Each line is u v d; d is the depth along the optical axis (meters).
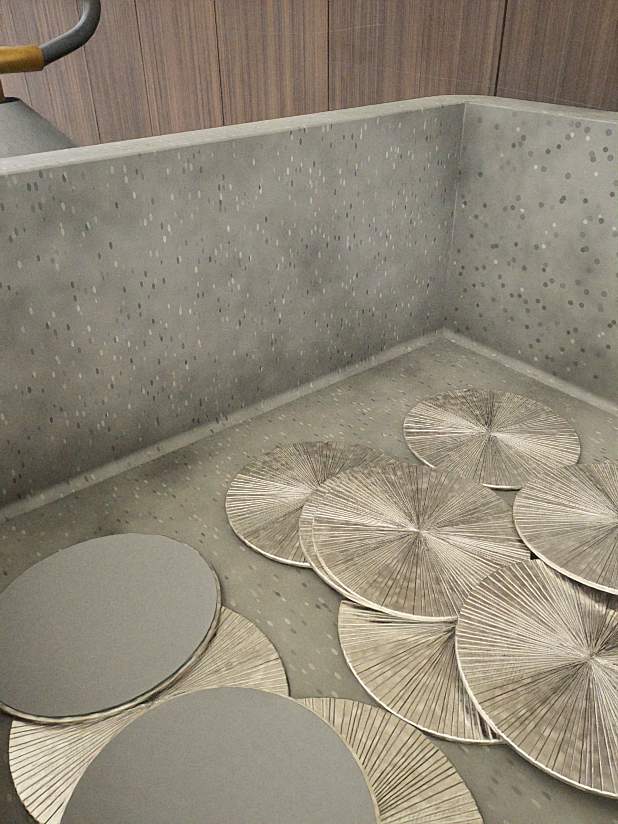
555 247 0.417
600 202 0.384
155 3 0.760
